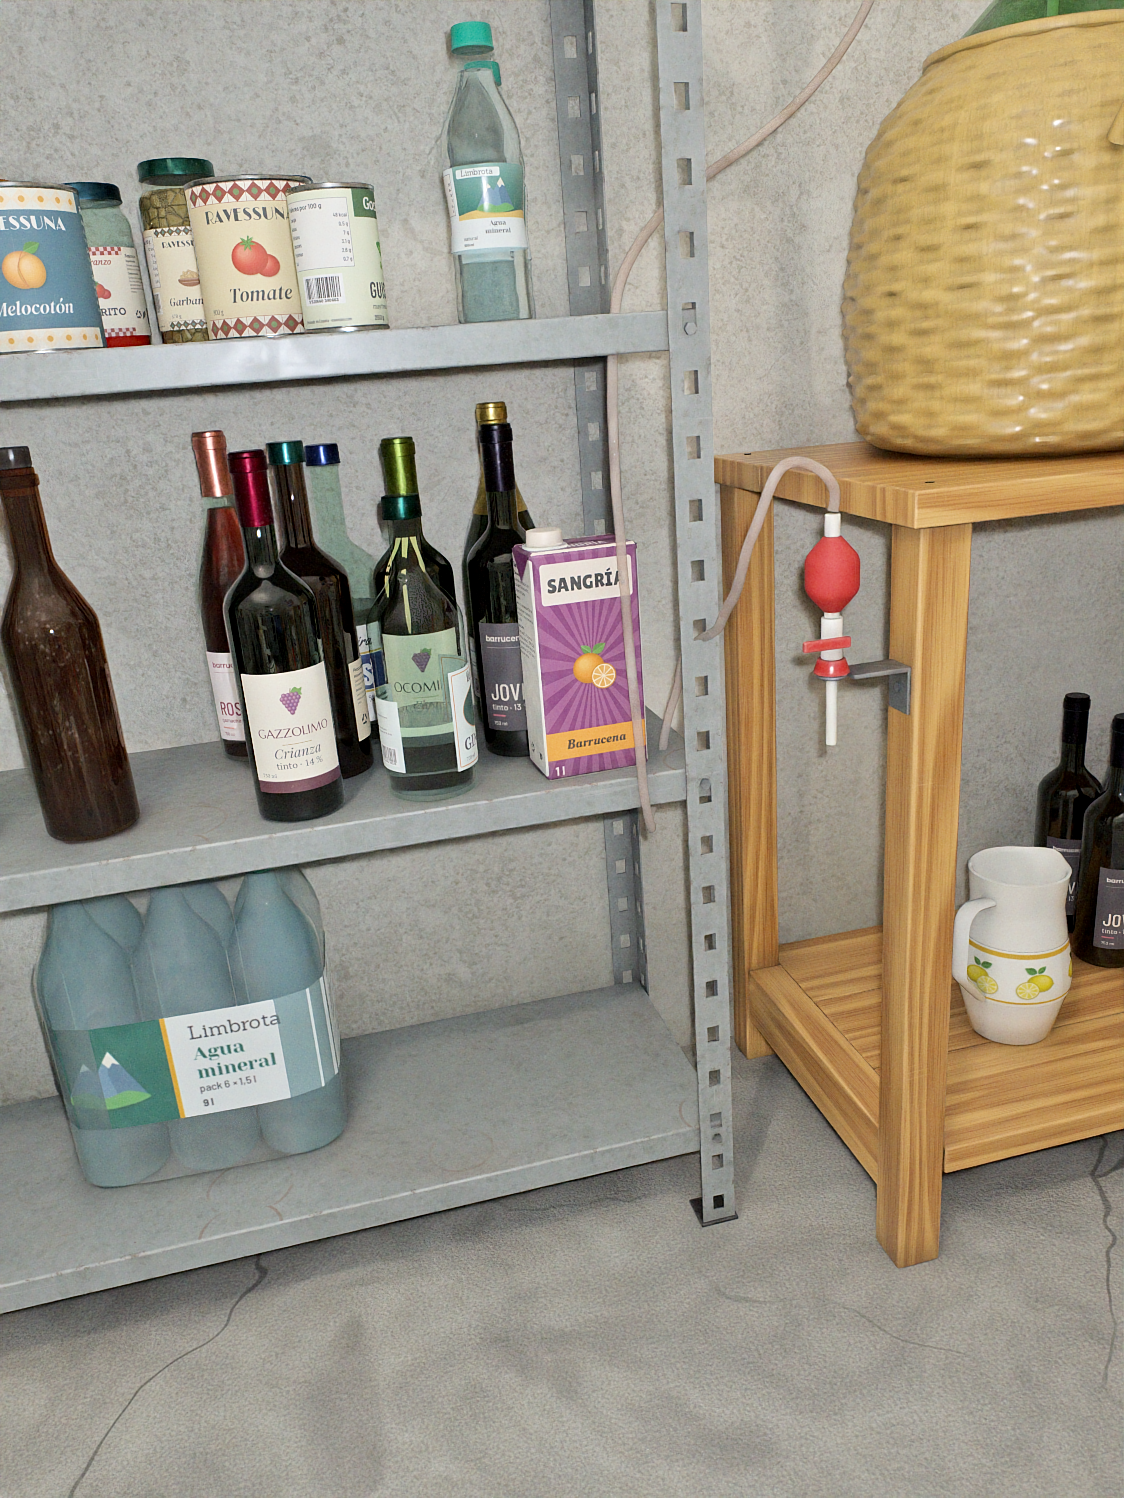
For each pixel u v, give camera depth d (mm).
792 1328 1053
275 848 947
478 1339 1066
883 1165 1104
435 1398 1009
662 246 1173
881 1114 1091
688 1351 1037
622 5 1096
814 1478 913
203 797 1038
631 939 1403
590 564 960
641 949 1398
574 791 999
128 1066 1076
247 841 939
